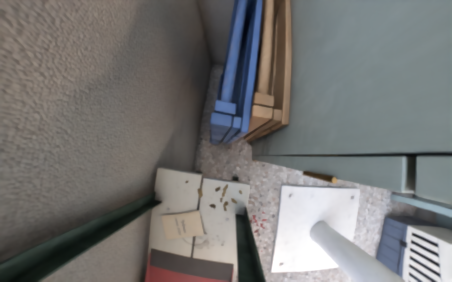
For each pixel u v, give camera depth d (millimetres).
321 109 118
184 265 263
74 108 117
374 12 56
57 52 87
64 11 84
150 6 187
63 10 83
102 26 122
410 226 460
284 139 206
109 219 160
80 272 122
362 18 66
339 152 89
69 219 116
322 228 546
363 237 595
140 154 249
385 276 241
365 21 64
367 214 610
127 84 190
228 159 649
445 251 357
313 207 608
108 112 165
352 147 78
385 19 51
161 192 285
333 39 101
